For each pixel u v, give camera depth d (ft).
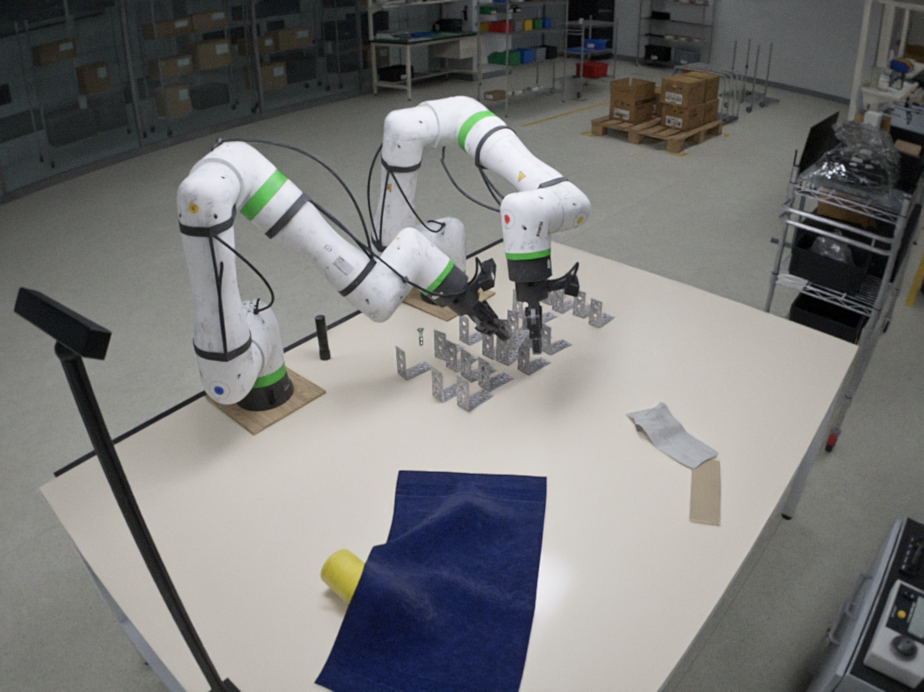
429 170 18.543
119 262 13.854
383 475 4.766
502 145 5.281
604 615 3.716
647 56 35.125
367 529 4.324
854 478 7.868
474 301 5.214
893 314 11.516
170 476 4.725
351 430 5.198
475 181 17.652
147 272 13.343
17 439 8.665
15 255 14.603
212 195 3.873
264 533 4.278
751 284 12.507
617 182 17.609
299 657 3.483
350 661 3.444
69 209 17.238
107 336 1.837
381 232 5.938
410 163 5.528
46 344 10.941
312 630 3.643
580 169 18.564
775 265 7.942
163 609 3.708
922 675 3.421
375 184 17.591
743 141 21.899
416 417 5.331
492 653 3.507
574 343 6.237
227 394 4.590
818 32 29.302
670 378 5.734
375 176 18.185
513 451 4.972
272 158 20.158
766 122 24.764
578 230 14.723
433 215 15.559
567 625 3.667
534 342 4.993
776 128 23.967
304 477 4.744
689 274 12.858
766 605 6.352
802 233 8.170
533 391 5.608
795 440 4.976
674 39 33.643
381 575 3.724
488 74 31.167
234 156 4.210
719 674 5.716
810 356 5.994
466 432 5.167
